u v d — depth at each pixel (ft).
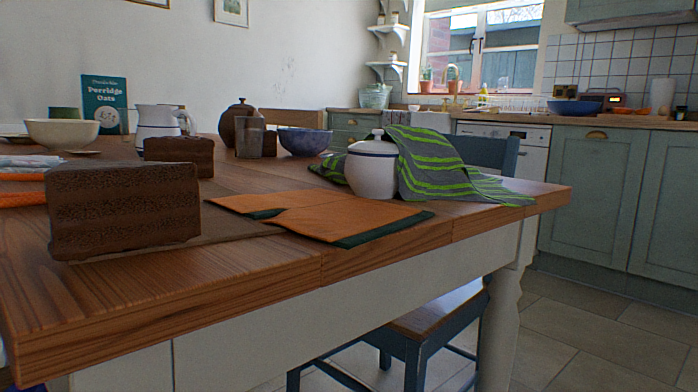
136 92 8.253
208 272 1.021
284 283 1.122
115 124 4.827
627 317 6.443
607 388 4.690
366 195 1.976
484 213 1.871
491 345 2.812
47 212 1.480
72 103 7.544
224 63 9.428
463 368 4.938
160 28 8.370
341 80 11.968
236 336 1.243
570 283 7.687
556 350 5.415
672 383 4.841
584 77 8.861
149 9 8.174
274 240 1.292
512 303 2.754
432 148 2.225
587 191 7.285
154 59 8.386
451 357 5.140
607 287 7.378
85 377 0.948
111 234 1.039
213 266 1.060
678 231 6.440
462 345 5.422
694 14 7.030
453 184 2.129
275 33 10.217
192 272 1.016
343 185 2.306
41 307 0.813
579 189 7.373
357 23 12.040
